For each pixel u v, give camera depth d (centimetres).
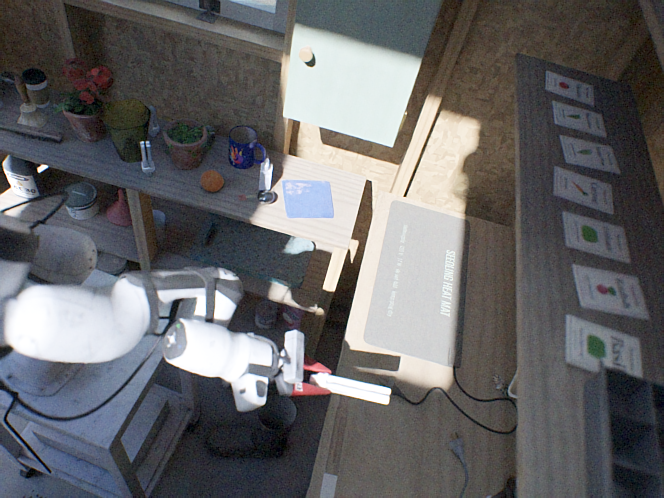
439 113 154.5
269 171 149.9
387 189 181.3
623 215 96.3
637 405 69.0
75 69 144.3
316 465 114.2
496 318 146.7
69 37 150.9
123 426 117.6
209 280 92.9
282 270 181.8
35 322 66.7
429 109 143.9
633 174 104.6
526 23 129.9
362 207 190.4
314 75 119.9
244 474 192.6
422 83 148.3
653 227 95.7
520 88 116.8
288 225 149.0
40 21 159.5
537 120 110.3
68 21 147.4
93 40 160.7
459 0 127.9
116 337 75.8
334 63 116.6
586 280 84.3
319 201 155.9
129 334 78.1
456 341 139.4
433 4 102.4
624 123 115.6
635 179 103.7
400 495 113.3
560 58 134.5
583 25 127.2
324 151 174.6
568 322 78.5
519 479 64.0
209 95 167.3
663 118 125.3
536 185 97.1
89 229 182.1
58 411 115.0
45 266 95.7
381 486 113.8
